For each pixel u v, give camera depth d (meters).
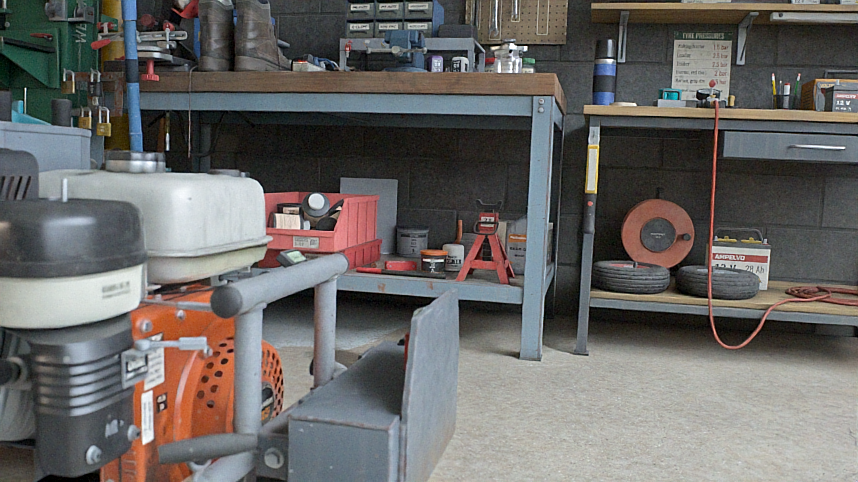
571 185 2.848
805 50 2.609
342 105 2.253
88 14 2.685
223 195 0.908
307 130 3.080
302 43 3.050
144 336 0.763
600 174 2.819
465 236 2.708
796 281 2.692
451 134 2.940
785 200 2.672
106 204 0.694
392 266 2.437
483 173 2.924
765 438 1.570
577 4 2.781
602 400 1.813
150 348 0.692
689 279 2.250
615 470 1.377
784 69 2.631
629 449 1.487
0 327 0.707
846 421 1.694
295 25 3.050
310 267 0.929
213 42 2.347
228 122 3.119
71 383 0.624
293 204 2.508
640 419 1.677
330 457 0.722
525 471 1.361
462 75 2.148
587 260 2.240
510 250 2.451
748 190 2.699
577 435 1.561
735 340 2.549
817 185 2.641
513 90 2.118
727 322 2.759
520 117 2.833
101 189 0.838
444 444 0.936
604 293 2.270
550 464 1.398
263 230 1.022
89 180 0.847
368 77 2.214
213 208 0.883
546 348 2.341
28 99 2.751
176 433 0.828
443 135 2.948
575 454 1.452
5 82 2.724
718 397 1.865
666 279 2.285
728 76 2.674
